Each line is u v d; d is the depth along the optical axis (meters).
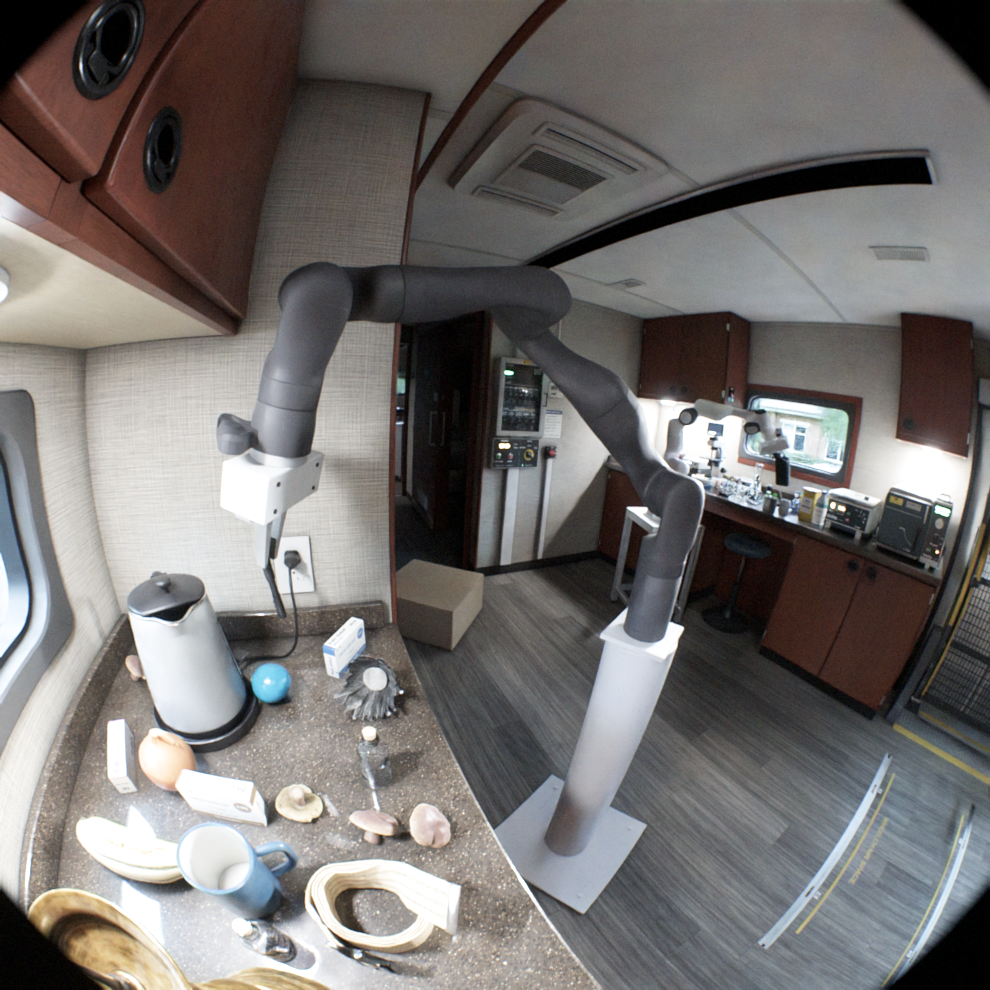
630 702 0.693
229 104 0.178
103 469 0.453
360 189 0.532
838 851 0.587
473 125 0.777
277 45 0.197
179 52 0.064
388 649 0.675
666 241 1.424
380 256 0.586
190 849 0.173
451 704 1.629
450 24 0.310
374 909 0.218
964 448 0.914
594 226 1.415
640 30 0.342
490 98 0.651
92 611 0.401
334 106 0.449
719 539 2.619
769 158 0.633
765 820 0.872
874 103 0.219
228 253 0.339
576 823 0.823
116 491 0.473
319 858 0.264
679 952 0.449
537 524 3.066
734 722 1.447
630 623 0.708
